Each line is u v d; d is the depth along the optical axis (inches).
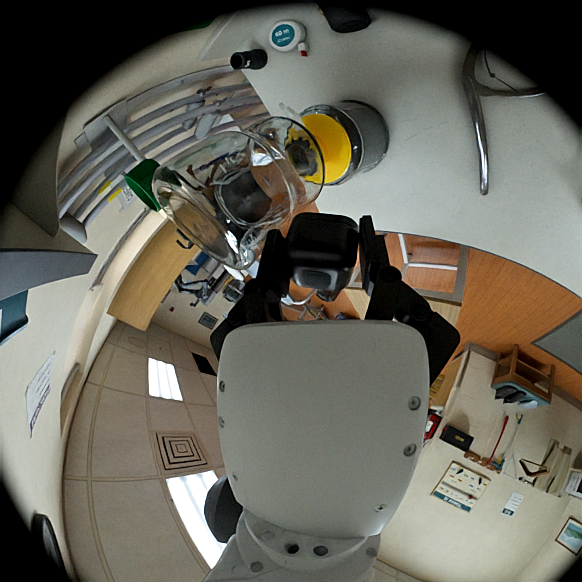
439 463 41.82
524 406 30.45
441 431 46.84
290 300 44.64
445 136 2.84
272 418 2.09
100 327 31.14
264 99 3.53
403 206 8.65
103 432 22.96
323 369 2.12
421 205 7.73
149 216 28.63
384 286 2.50
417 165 5.37
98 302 25.34
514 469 24.02
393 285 2.47
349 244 3.07
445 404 54.65
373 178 7.80
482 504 24.75
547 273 3.88
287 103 3.85
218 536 3.02
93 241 7.03
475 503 26.37
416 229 9.74
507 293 25.89
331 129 3.51
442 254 33.19
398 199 8.36
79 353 22.01
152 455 33.37
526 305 22.67
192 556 12.85
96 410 25.39
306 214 3.20
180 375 95.02
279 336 2.45
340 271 3.41
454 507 30.20
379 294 2.50
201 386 103.86
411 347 1.97
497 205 4.08
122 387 44.63
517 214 3.44
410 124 3.23
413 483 42.62
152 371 72.91
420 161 5.03
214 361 171.37
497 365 42.65
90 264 2.88
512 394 32.43
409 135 3.88
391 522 37.71
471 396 46.10
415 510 36.66
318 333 2.32
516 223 3.88
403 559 25.75
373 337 2.12
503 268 22.36
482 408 41.99
